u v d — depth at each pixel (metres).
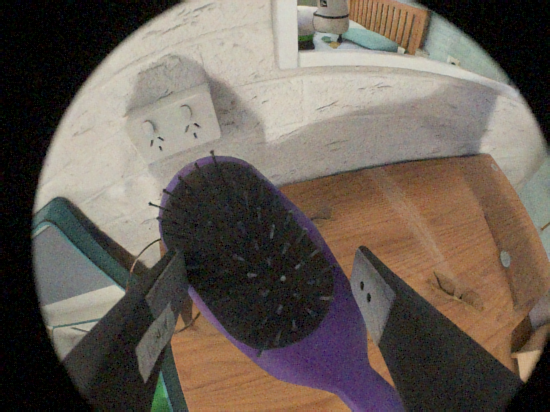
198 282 0.096
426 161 0.481
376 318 0.079
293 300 0.096
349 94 0.304
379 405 0.094
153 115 0.209
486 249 0.385
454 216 0.417
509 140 0.492
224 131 0.309
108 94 0.173
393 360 0.066
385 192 0.439
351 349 0.098
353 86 0.291
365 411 0.094
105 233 0.389
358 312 0.103
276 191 0.110
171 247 0.089
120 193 0.324
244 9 0.152
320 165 0.441
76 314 0.470
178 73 0.200
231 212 0.090
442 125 0.402
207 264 0.097
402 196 0.435
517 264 0.367
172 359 0.510
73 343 0.526
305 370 0.096
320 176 0.472
